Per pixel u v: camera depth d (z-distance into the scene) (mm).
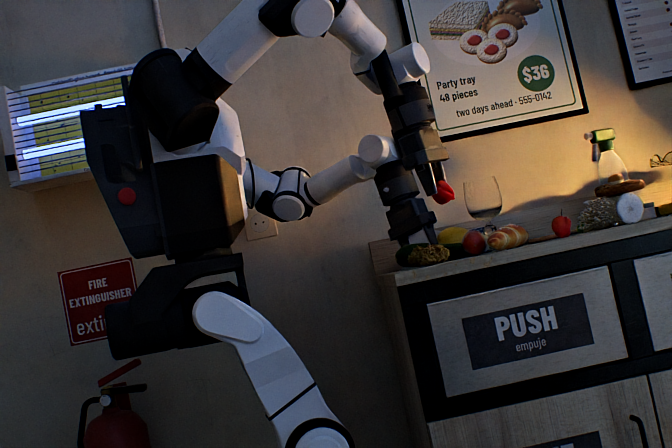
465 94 2016
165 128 1335
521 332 1415
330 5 1257
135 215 1418
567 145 2026
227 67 1282
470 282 1415
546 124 2029
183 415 1946
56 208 1982
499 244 1521
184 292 1477
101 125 1427
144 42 2023
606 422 1400
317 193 1763
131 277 1971
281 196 1744
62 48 2017
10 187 1984
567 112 2019
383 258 1948
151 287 1441
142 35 2025
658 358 1411
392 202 1661
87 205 1985
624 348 1417
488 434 1393
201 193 1432
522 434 1394
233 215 1462
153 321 1434
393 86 1410
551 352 1413
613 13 2045
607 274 1428
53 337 1955
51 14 2024
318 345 1968
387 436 1953
